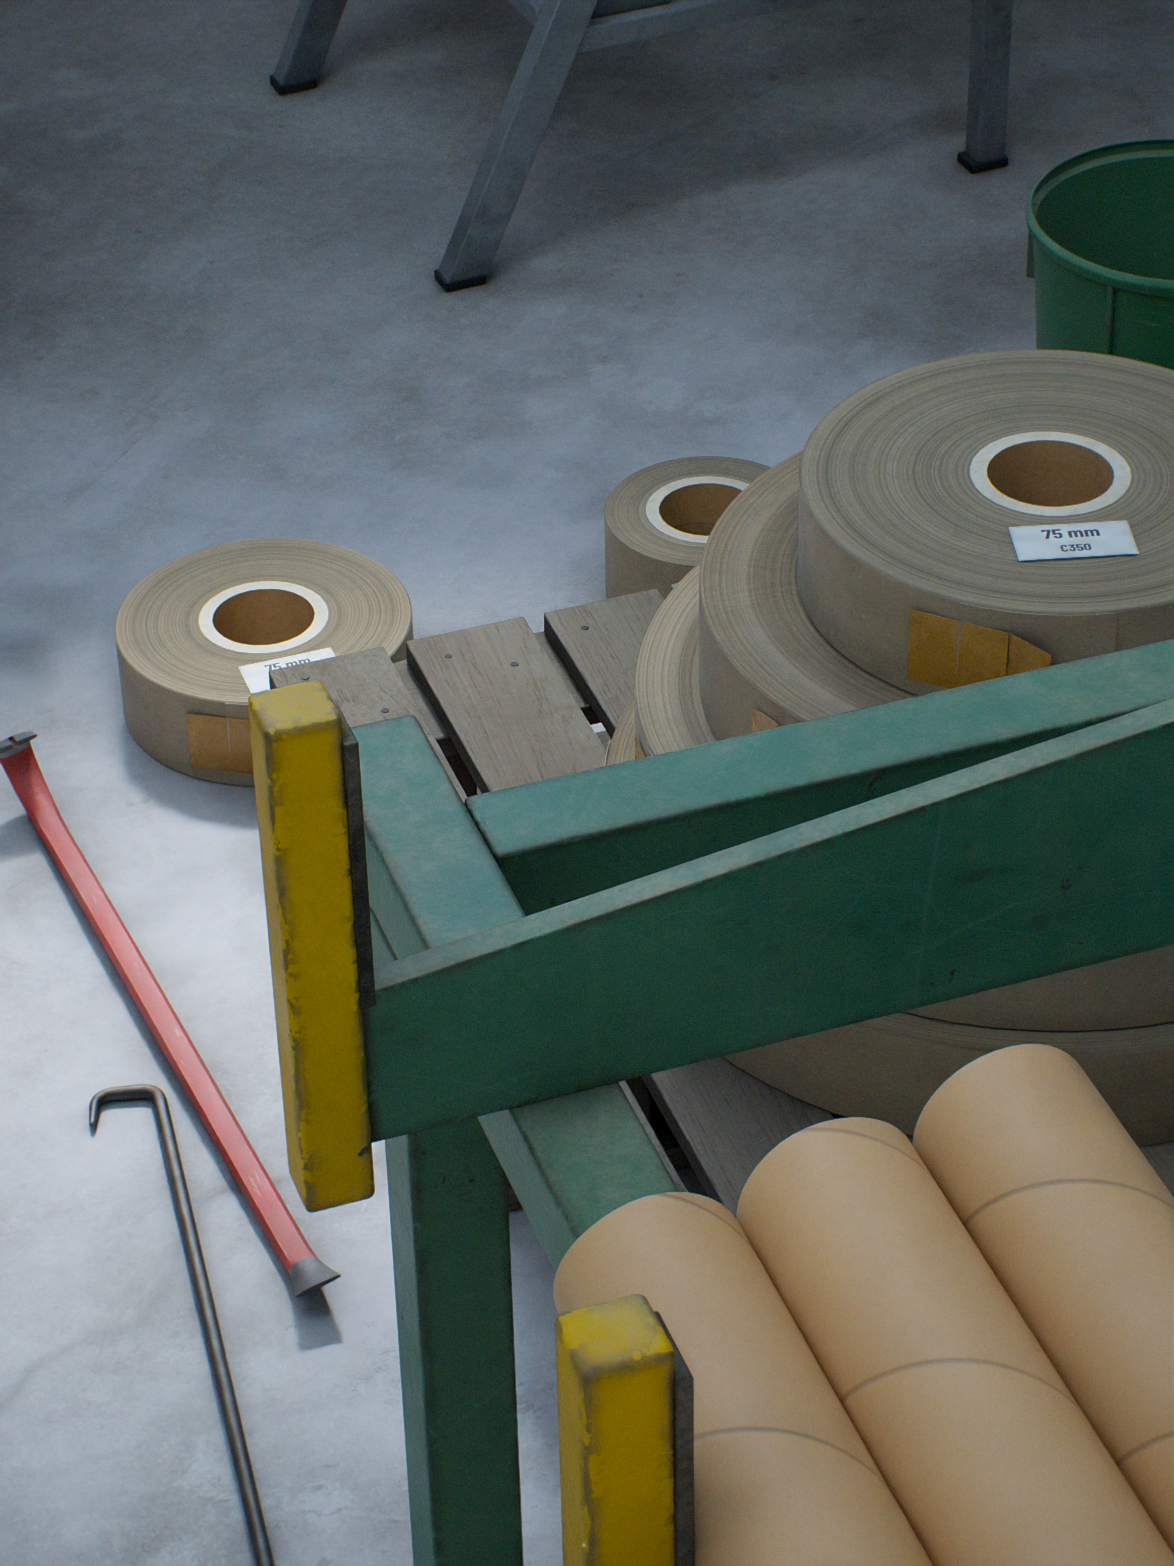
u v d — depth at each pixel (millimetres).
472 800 1420
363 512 3047
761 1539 961
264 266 3384
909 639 2174
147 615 2798
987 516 2216
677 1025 1282
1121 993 2169
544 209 3461
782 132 3577
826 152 3542
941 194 3470
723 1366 1004
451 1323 1521
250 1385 2260
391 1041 1242
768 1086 2266
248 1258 2348
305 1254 2321
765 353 3241
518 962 1242
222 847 2690
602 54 3721
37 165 3551
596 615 2679
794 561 2318
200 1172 2413
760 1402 993
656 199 3473
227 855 2682
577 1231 1230
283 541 2876
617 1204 1239
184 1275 2337
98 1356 2282
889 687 2207
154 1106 2454
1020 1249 1038
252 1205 2370
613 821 1408
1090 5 3791
